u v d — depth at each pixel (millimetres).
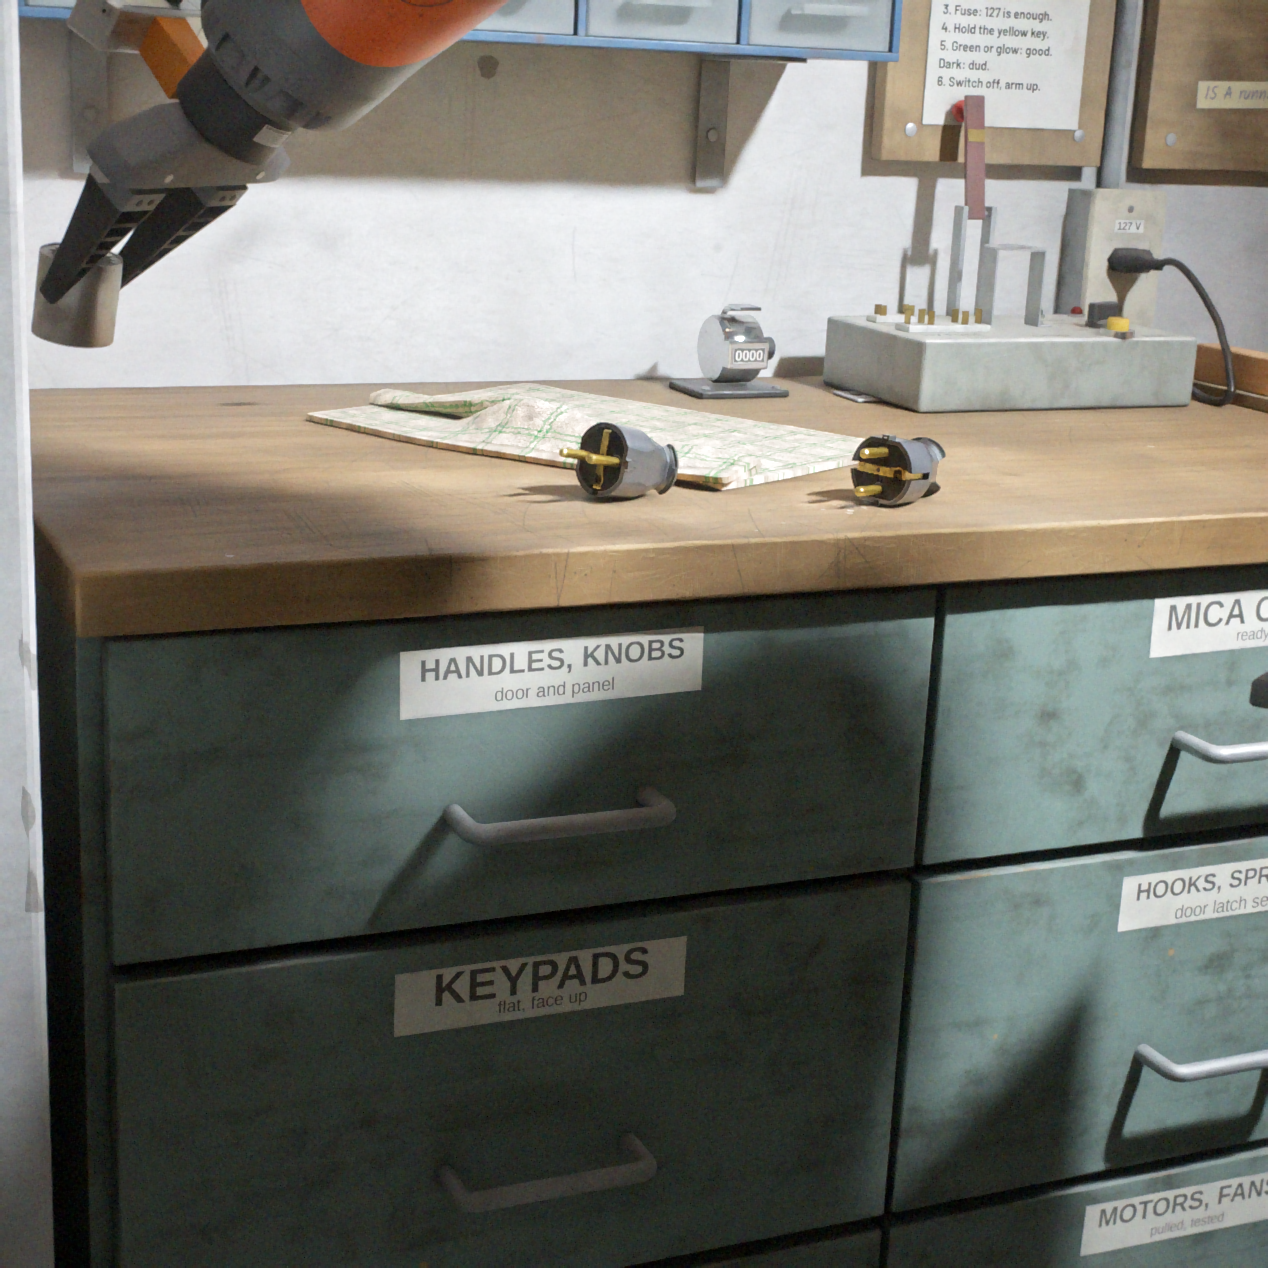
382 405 1441
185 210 1124
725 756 1152
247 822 1049
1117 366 1610
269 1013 1081
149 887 1037
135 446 1280
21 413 851
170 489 1160
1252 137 1820
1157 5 1752
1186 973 1332
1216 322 1680
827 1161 1254
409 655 1061
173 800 1031
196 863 1044
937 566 1157
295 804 1057
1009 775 1235
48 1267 953
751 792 1165
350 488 1185
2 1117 925
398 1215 1144
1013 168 1760
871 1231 1284
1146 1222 1375
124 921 1037
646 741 1130
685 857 1159
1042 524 1180
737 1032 1204
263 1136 1098
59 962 1132
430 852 1095
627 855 1143
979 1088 1288
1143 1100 1346
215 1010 1069
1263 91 1811
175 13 1078
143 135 1028
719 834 1164
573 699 1105
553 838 1122
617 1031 1170
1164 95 1773
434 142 1555
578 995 1153
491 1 993
